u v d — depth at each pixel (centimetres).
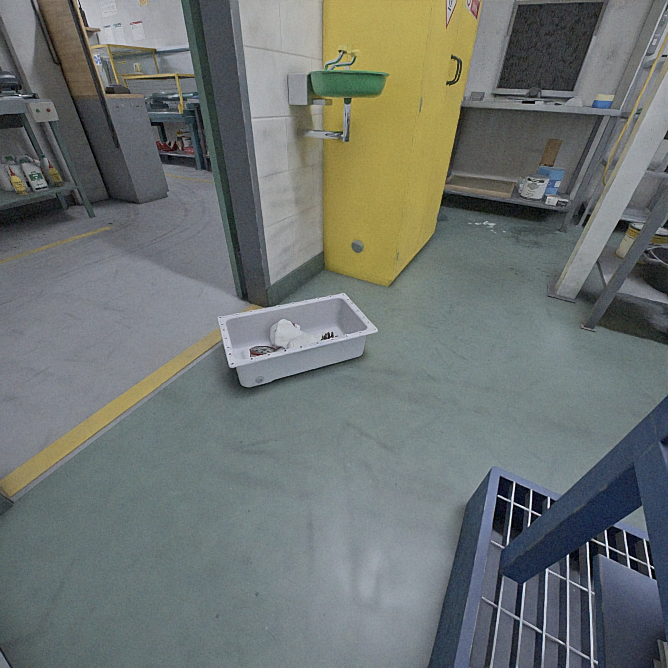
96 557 69.7
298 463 89.9
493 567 68.8
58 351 126.5
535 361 126.5
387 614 63.1
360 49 119.8
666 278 127.4
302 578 67.9
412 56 112.9
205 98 107.5
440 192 206.9
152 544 72.4
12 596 62.9
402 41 111.9
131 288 168.7
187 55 413.0
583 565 54.7
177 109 410.2
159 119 408.6
